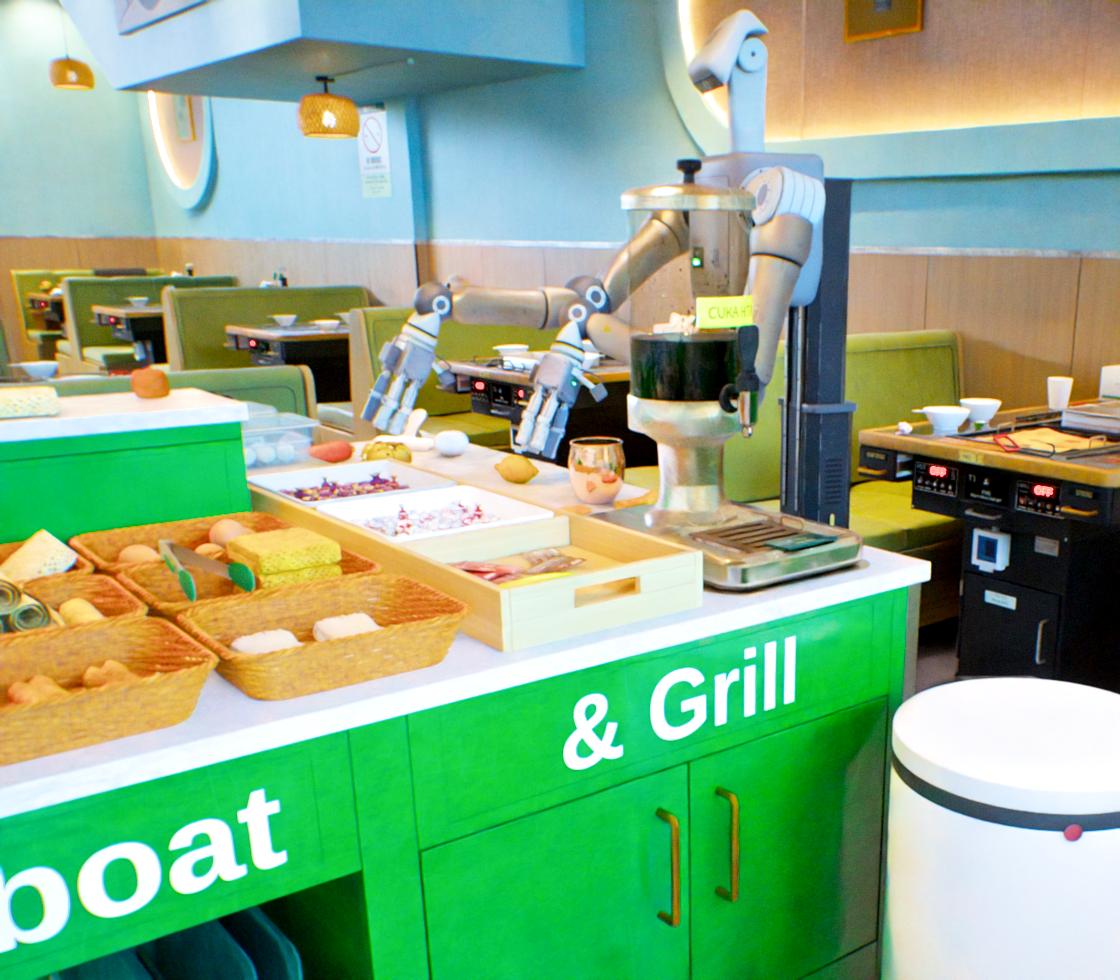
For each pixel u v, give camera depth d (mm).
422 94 7103
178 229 10795
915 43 4419
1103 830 1314
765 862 1615
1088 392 4150
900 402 4319
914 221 4590
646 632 1372
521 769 1319
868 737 1693
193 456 1636
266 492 1751
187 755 1065
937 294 4552
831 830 1689
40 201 10612
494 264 6875
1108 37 3856
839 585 1562
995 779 1317
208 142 9648
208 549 1530
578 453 1971
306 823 1168
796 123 4918
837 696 1629
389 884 1245
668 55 5341
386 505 1731
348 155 7836
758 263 2126
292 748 1140
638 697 1402
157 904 1092
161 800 1072
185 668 1147
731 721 1510
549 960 1411
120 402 1661
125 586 1348
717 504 1692
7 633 1220
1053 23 3990
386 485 1944
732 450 3848
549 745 1335
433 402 5760
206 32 5802
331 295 7817
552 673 1300
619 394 4650
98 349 8796
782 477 2601
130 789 1052
